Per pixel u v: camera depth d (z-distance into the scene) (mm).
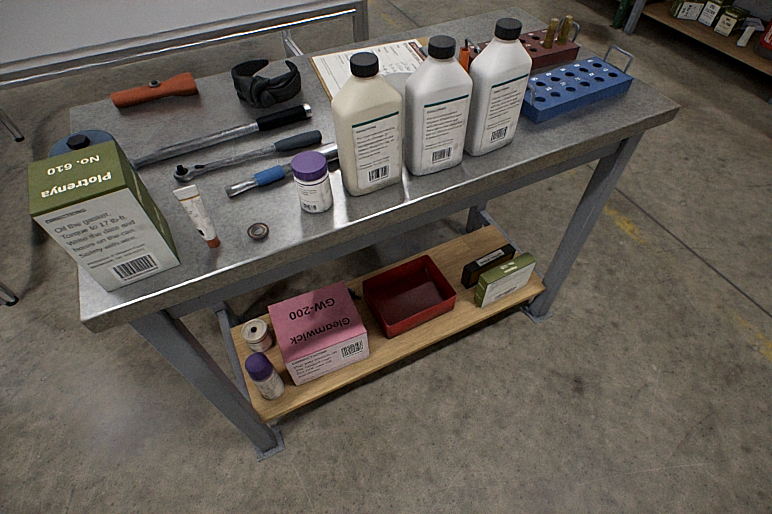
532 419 1403
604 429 1383
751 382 1483
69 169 533
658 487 1278
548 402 1438
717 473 1303
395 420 1400
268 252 662
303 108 865
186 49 1322
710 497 1262
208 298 735
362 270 1784
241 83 882
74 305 1674
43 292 1712
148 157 783
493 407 1427
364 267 1794
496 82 694
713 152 2282
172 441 1358
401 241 1885
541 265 1803
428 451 1340
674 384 1478
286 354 1158
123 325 1619
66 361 1527
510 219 1970
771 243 1882
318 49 2997
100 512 1235
